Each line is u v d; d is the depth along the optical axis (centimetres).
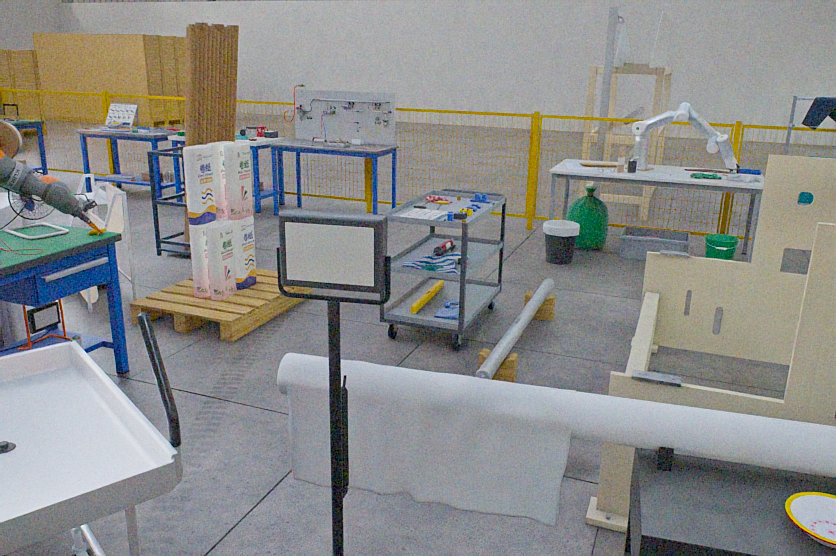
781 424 193.9
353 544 256.6
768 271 401.3
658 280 425.3
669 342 432.9
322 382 223.6
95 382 215.1
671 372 405.1
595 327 471.2
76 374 230.1
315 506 277.8
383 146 752.2
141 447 187.3
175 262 597.0
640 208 859.4
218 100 596.9
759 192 572.4
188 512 272.5
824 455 187.9
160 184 834.2
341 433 158.4
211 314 439.7
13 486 170.8
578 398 206.8
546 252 621.2
